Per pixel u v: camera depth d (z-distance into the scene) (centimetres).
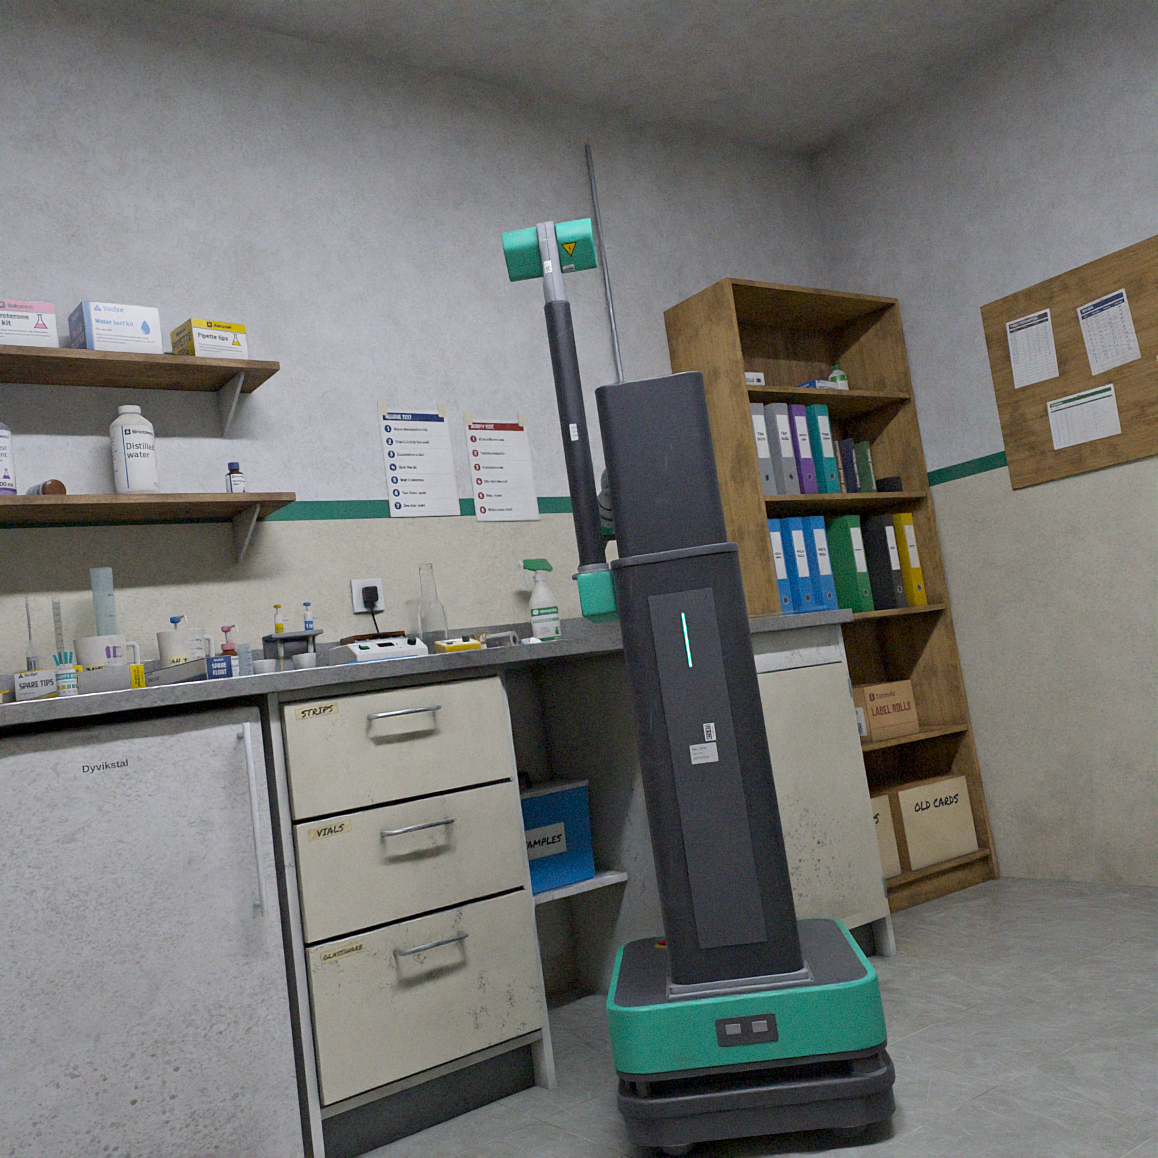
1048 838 362.9
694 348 358.3
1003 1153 180.0
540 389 335.9
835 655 305.4
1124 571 338.4
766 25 333.8
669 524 204.0
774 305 374.2
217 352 263.5
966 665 383.0
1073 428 347.1
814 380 379.7
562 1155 202.0
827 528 368.6
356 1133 216.1
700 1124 190.4
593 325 351.7
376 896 218.3
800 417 358.4
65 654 210.8
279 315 291.7
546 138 352.9
